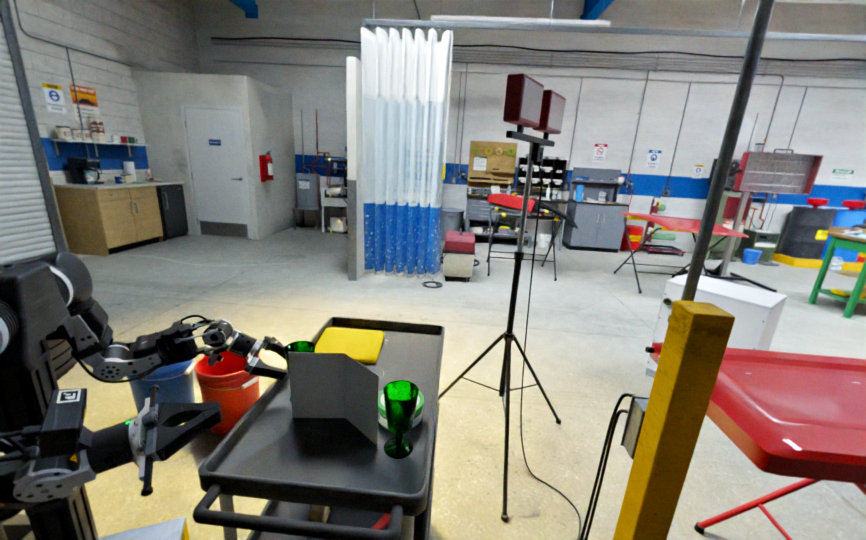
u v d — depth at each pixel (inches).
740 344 90.29
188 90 227.65
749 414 36.19
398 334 53.78
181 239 240.17
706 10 247.48
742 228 257.90
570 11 253.73
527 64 262.71
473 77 269.80
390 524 24.93
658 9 249.44
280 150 271.60
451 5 258.31
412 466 30.70
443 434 81.19
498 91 271.06
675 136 270.07
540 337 130.36
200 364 78.07
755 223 282.35
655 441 24.78
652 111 266.74
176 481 66.05
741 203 194.37
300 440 32.80
